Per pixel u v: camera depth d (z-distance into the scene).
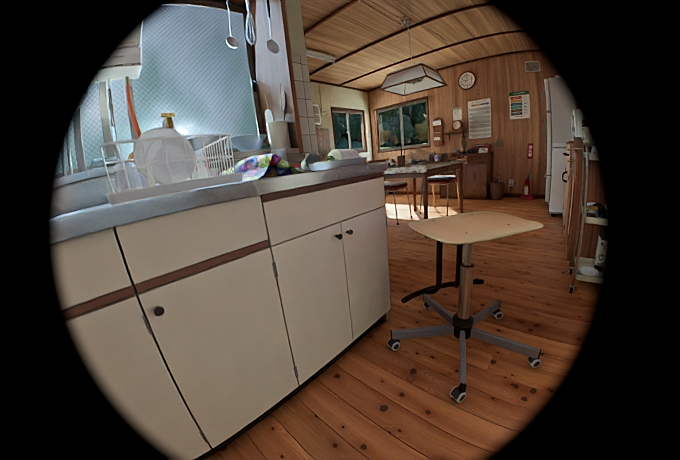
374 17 2.287
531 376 0.775
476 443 0.600
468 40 2.834
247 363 0.680
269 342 0.728
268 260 0.695
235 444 0.695
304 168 1.127
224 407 0.638
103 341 0.428
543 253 1.712
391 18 2.320
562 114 2.536
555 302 1.146
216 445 0.624
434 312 1.264
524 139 3.425
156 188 0.504
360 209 0.963
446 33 2.678
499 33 2.534
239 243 0.628
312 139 1.429
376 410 0.780
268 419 0.785
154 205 0.469
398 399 0.810
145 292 0.488
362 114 5.177
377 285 1.113
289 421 0.773
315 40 2.691
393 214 3.529
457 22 2.386
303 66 1.320
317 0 1.918
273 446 0.688
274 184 0.662
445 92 4.070
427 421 0.712
